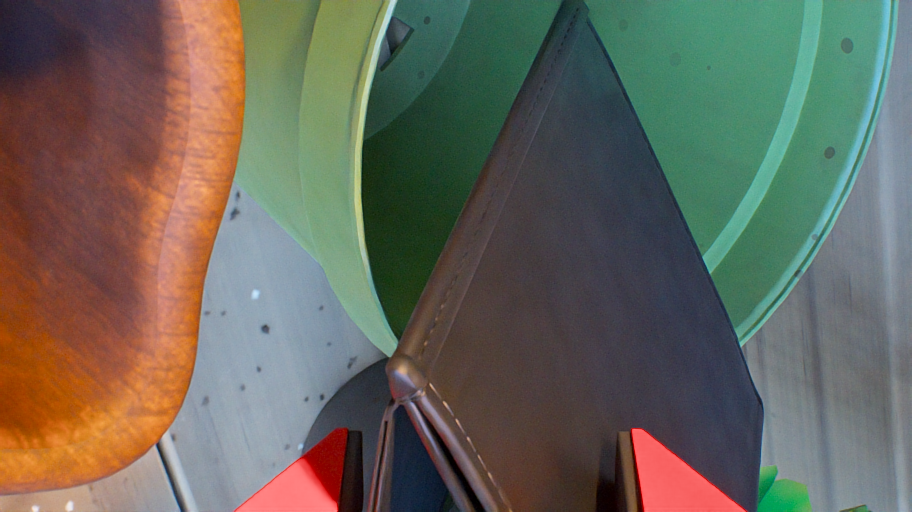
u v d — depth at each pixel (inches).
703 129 16.70
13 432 8.89
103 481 18.11
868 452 20.76
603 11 17.52
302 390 19.41
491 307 9.25
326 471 9.46
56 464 8.94
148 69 8.97
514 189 10.06
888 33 15.39
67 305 9.57
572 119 11.23
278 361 19.03
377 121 18.55
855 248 19.06
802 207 16.01
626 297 11.18
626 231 11.57
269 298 18.63
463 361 8.77
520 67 18.19
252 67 13.66
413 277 16.25
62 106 9.89
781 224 16.09
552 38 11.45
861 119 15.70
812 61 16.06
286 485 9.33
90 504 18.11
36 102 10.17
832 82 15.93
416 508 10.39
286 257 18.57
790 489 16.62
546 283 10.00
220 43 8.72
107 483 18.15
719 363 12.61
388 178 17.96
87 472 9.06
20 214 10.06
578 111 11.37
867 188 18.40
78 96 9.73
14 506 17.50
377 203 17.54
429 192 17.71
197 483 18.94
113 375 9.22
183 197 8.90
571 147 11.05
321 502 9.18
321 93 12.36
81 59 9.70
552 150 10.74
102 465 9.10
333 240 12.81
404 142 18.39
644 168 12.29
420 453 9.88
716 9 16.53
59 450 8.96
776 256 15.96
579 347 10.19
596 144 11.51
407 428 9.06
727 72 16.56
